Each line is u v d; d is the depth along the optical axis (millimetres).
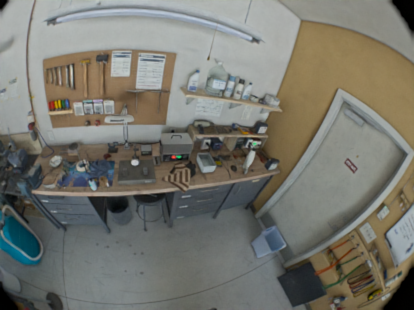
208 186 1282
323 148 1177
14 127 695
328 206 1071
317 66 1063
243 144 1806
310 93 1218
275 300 991
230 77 1243
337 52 793
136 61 974
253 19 991
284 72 1480
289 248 1445
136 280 1050
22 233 556
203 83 1313
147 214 1758
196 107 1453
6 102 499
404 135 305
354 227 699
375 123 606
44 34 449
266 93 1607
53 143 1070
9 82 430
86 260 1002
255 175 1477
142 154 1333
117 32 779
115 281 956
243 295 1085
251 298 1047
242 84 1266
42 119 876
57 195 834
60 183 824
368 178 689
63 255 893
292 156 1512
